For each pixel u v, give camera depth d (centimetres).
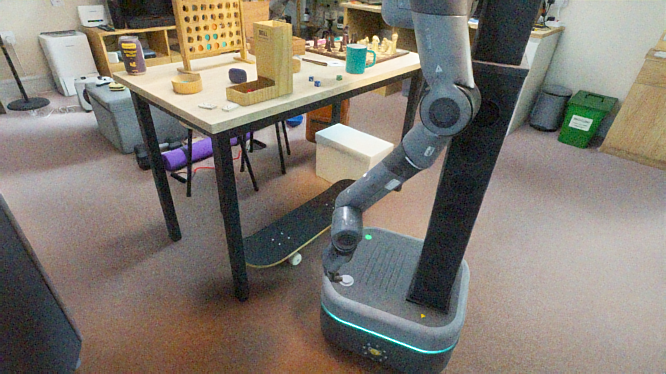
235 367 115.1
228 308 133.9
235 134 102.2
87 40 297.2
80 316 127.6
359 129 279.7
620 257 169.9
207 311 132.3
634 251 174.2
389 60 158.0
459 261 96.2
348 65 135.1
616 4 258.0
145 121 130.1
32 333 88.2
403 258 125.1
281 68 107.2
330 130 206.9
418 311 106.6
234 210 113.0
